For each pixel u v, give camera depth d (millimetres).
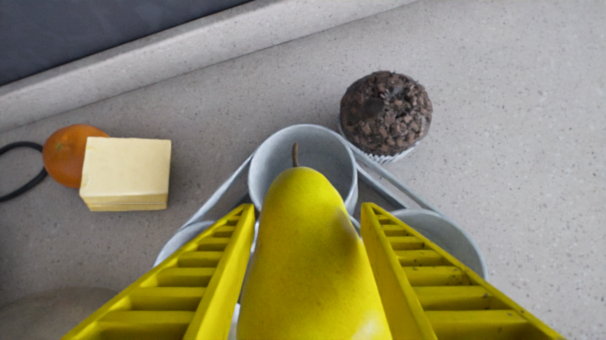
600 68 270
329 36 335
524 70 282
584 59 275
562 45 283
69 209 324
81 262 301
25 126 377
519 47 290
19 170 355
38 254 313
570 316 216
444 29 312
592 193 239
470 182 259
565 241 232
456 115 280
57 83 327
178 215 298
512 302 72
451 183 261
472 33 304
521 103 273
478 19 308
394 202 255
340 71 318
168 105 345
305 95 316
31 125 375
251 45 337
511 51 291
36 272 307
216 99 336
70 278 298
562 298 220
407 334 72
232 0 305
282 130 242
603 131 252
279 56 339
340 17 326
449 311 70
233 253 96
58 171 285
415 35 316
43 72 328
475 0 316
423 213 204
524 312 69
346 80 313
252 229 130
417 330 66
